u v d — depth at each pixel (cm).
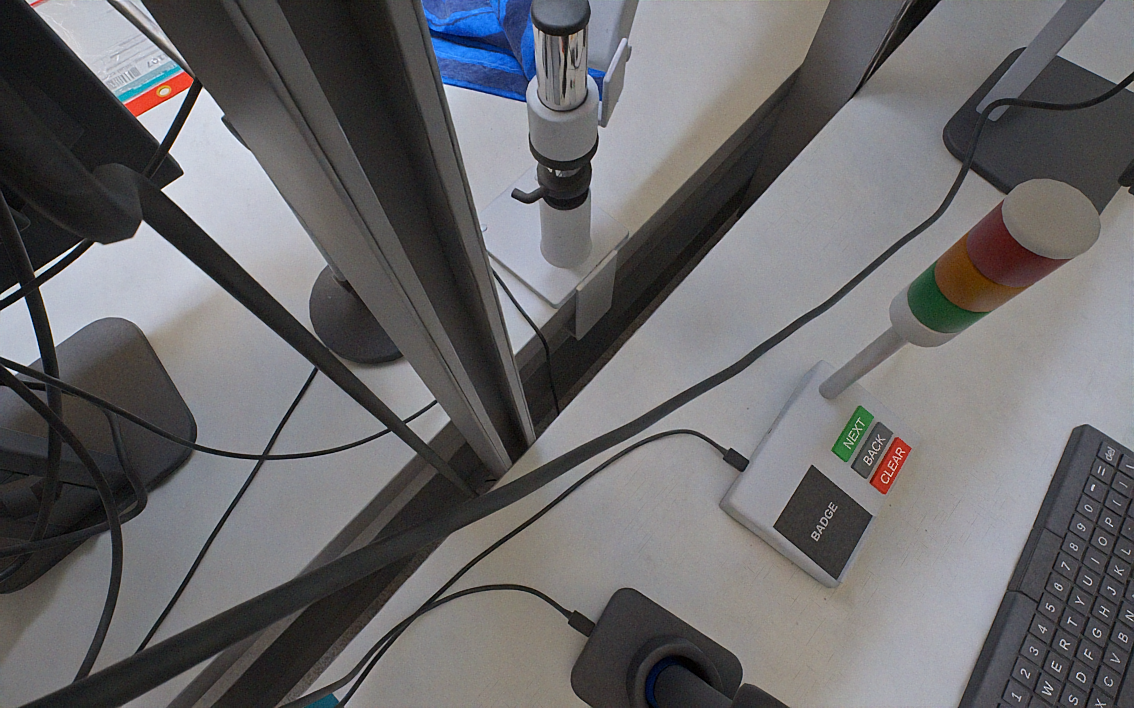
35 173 7.2
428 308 24.4
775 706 34.5
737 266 63.7
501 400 52.7
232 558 52.9
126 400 56.9
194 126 70.9
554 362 85.6
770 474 51.6
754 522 50.4
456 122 71.0
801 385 56.0
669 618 49.2
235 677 96.5
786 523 50.3
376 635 50.6
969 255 31.7
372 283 24.9
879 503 52.5
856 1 63.8
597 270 62.1
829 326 61.1
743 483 51.4
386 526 77.2
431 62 16.0
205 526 53.9
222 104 18.9
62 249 47.9
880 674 49.4
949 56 74.8
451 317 34.6
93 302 62.3
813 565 50.1
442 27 73.0
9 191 39.1
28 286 30.0
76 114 41.4
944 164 68.6
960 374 59.2
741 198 102.3
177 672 10.7
